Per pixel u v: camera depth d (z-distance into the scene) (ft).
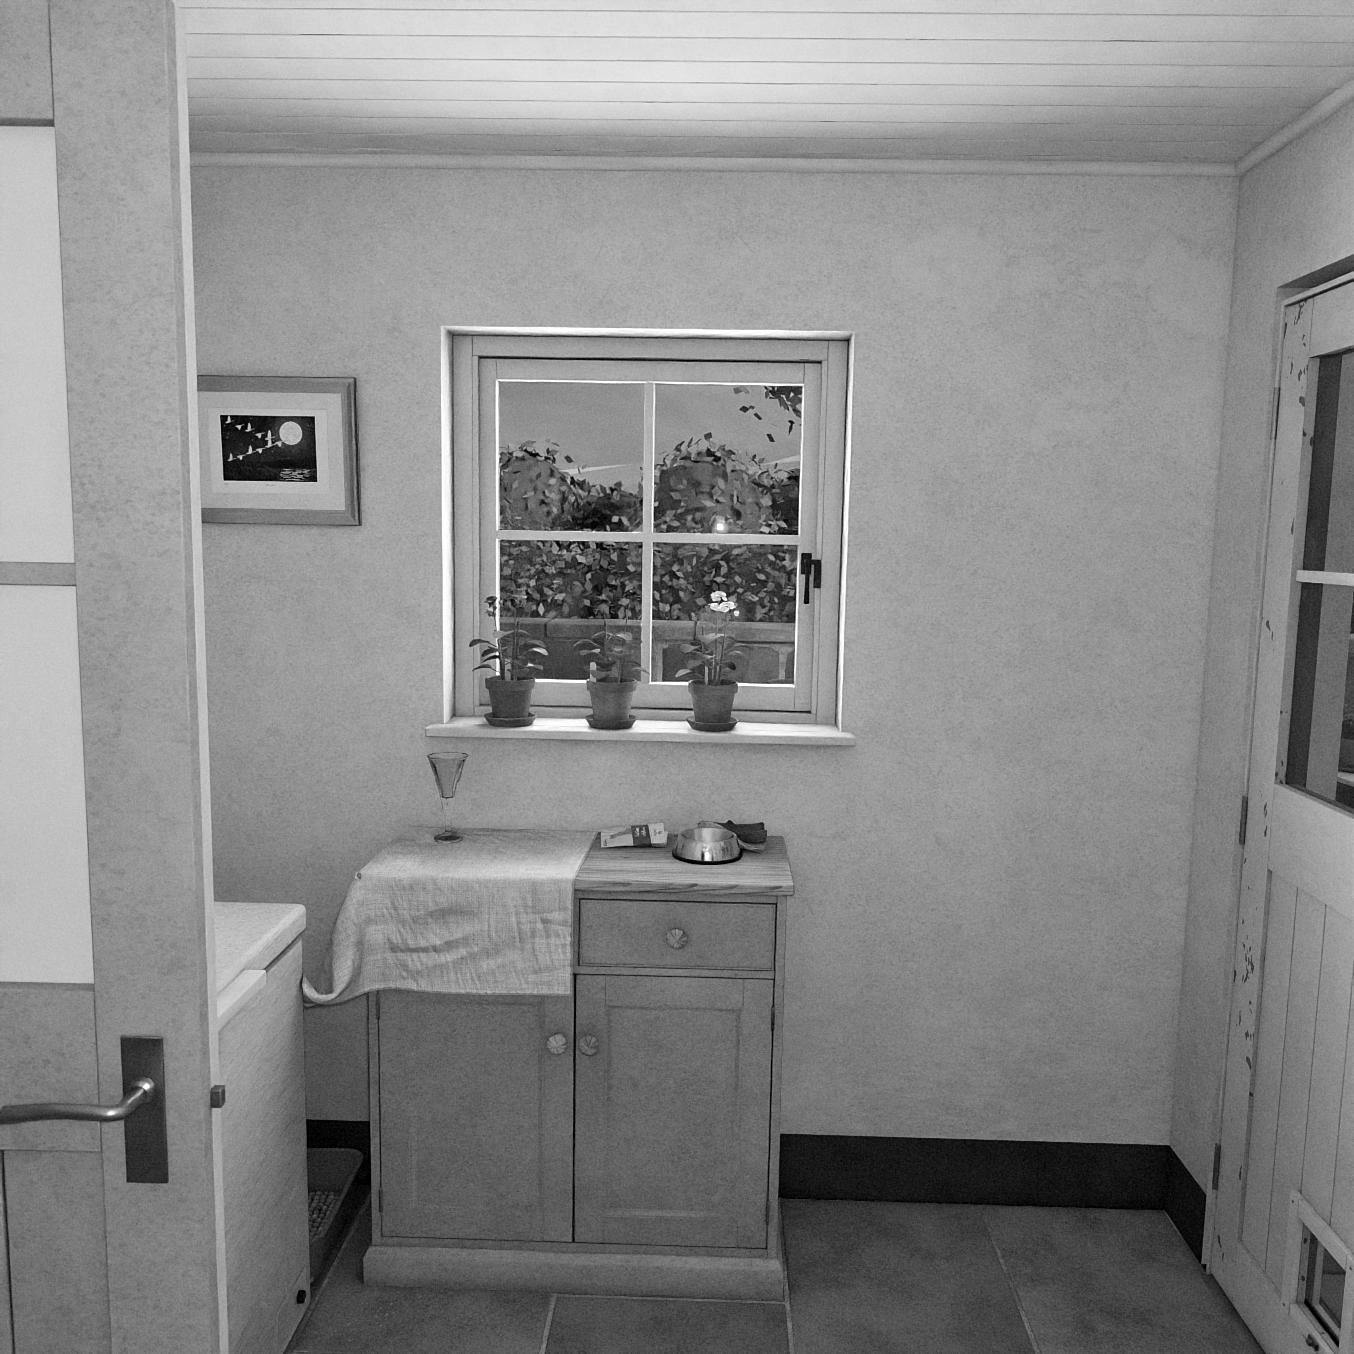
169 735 3.709
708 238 8.272
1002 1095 8.989
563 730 8.540
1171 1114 8.972
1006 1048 8.942
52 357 3.633
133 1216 3.911
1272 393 7.634
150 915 3.783
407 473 8.528
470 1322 7.629
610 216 8.271
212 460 8.512
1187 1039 8.708
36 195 3.574
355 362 8.441
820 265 8.274
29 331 3.624
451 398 8.777
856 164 8.125
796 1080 9.018
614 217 8.271
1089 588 8.501
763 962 7.678
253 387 8.388
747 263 8.286
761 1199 7.880
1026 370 8.325
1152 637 8.532
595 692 8.605
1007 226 8.209
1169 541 8.445
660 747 8.727
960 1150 9.050
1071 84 6.715
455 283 8.355
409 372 8.440
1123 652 8.551
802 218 8.238
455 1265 7.948
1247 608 7.874
